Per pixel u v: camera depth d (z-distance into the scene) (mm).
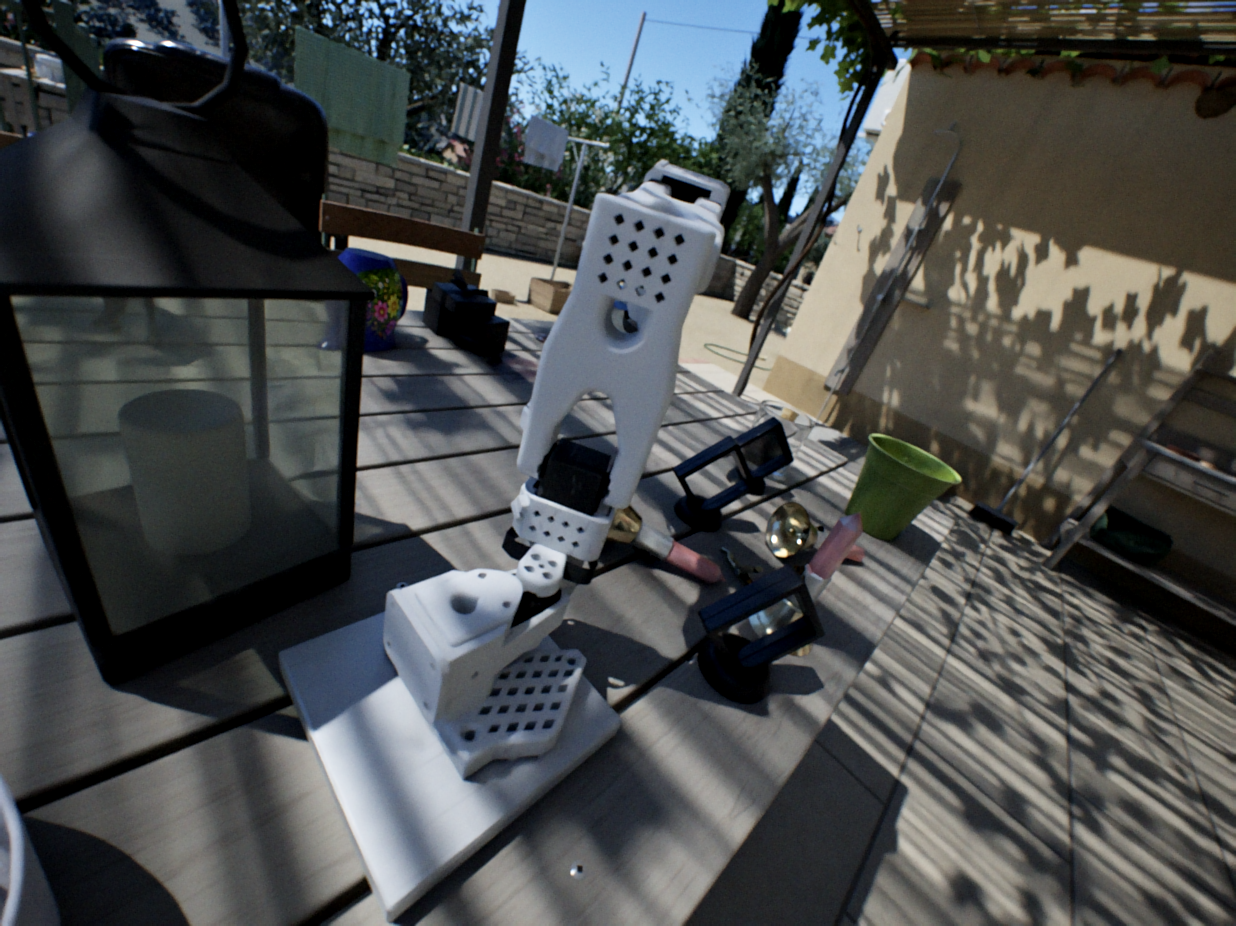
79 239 139
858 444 3702
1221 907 1030
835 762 1119
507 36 1370
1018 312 2936
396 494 393
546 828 213
